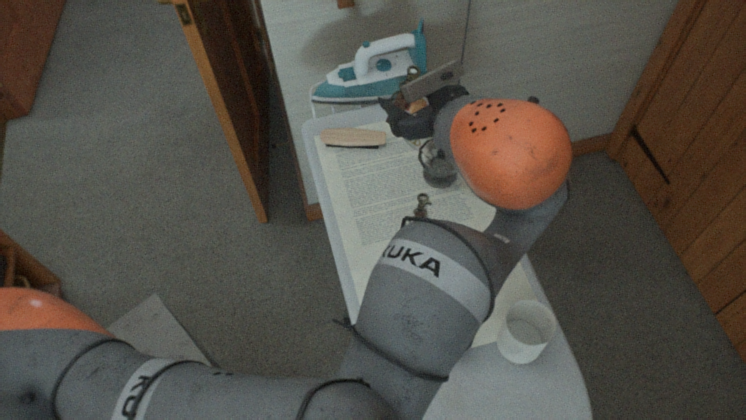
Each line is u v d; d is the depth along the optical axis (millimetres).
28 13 2608
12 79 2439
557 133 613
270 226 2204
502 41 1696
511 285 1091
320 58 1563
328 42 1523
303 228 2196
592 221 2179
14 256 1760
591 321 1965
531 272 1105
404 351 578
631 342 1921
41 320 623
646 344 1916
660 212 2114
